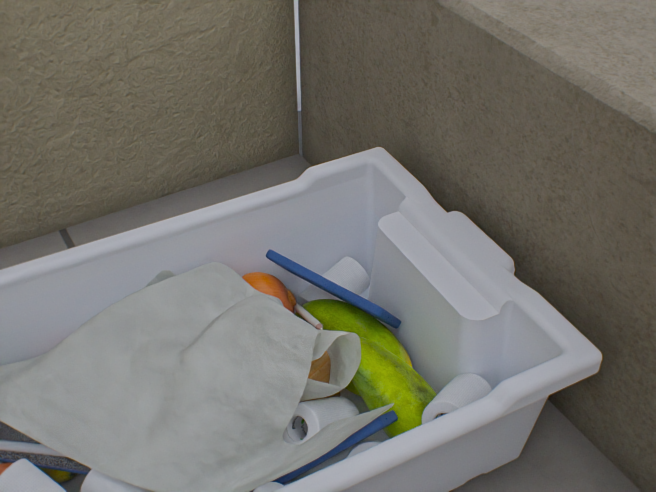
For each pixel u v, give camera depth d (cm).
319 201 92.0
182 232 85.6
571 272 76.6
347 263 94.4
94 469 70.1
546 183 75.6
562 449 82.0
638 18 75.6
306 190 90.4
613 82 66.5
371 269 99.8
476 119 81.7
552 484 78.9
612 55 70.1
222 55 106.8
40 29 93.2
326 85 107.6
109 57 99.2
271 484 69.5
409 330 86.6
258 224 89.6
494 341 77.8
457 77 82.1
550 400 86.4
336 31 100.5
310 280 85.4
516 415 73.3
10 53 93.0
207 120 111.2
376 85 96.4
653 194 64.8
